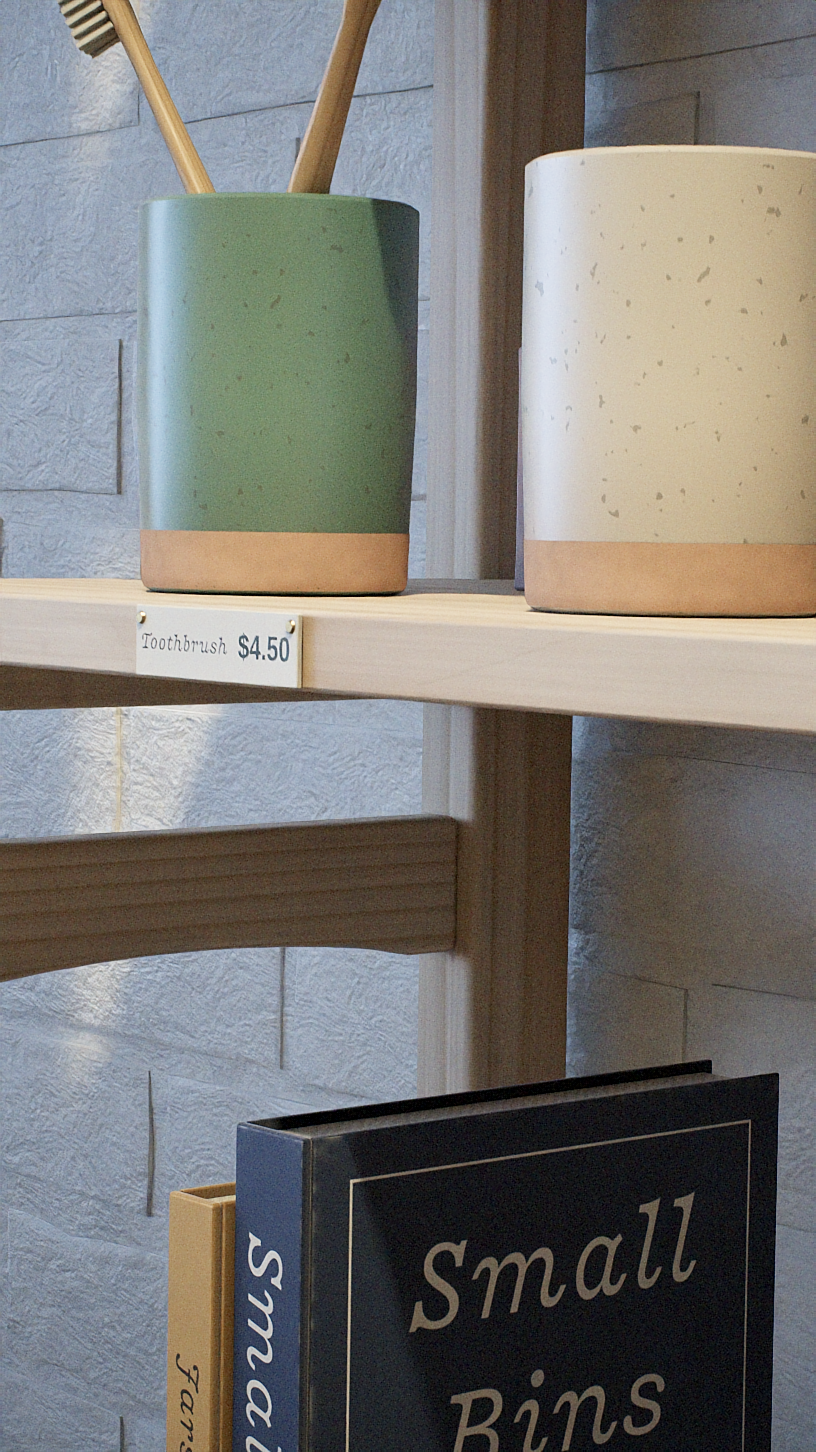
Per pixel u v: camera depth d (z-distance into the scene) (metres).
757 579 0.698
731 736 1.054
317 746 1.219
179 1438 0.800
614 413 0.696
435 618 0.680
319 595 0.816
